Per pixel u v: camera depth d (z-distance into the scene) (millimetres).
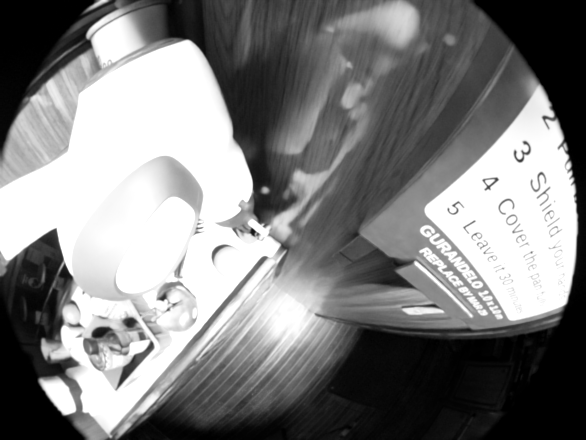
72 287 238
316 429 707
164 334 265
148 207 67
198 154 95
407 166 87
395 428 629
